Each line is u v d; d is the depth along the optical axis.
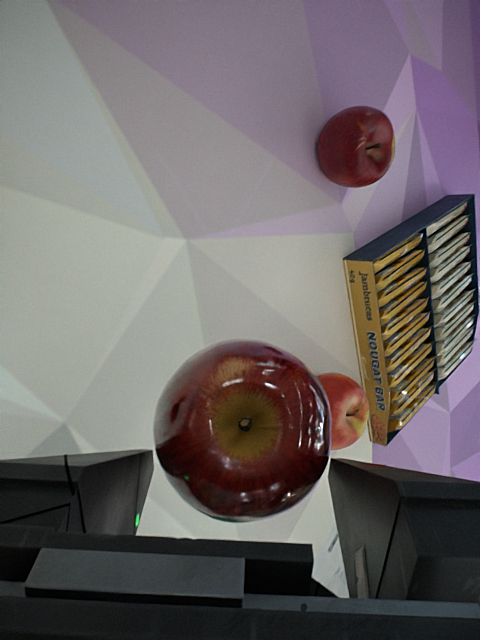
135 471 0.170
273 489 0.173
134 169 0.351
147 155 0.357
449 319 0.695
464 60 0.679
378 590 0.125
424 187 0.649
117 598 0.087
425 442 0.764
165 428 0.180
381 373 0.574
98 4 0.316
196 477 0.173
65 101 0.311
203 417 0.174
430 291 0.633
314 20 0.459
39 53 0.296
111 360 0.360
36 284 0.314
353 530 0.154
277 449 0.176
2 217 0.295
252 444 0.183
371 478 0.136
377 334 0.553
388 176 0.584
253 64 0.414
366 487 0.141
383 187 0.580
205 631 0.080
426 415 0.752
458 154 0.705
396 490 0.113
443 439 0.812
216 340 0.429
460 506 0.111
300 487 0.178
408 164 0.612
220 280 0.423
